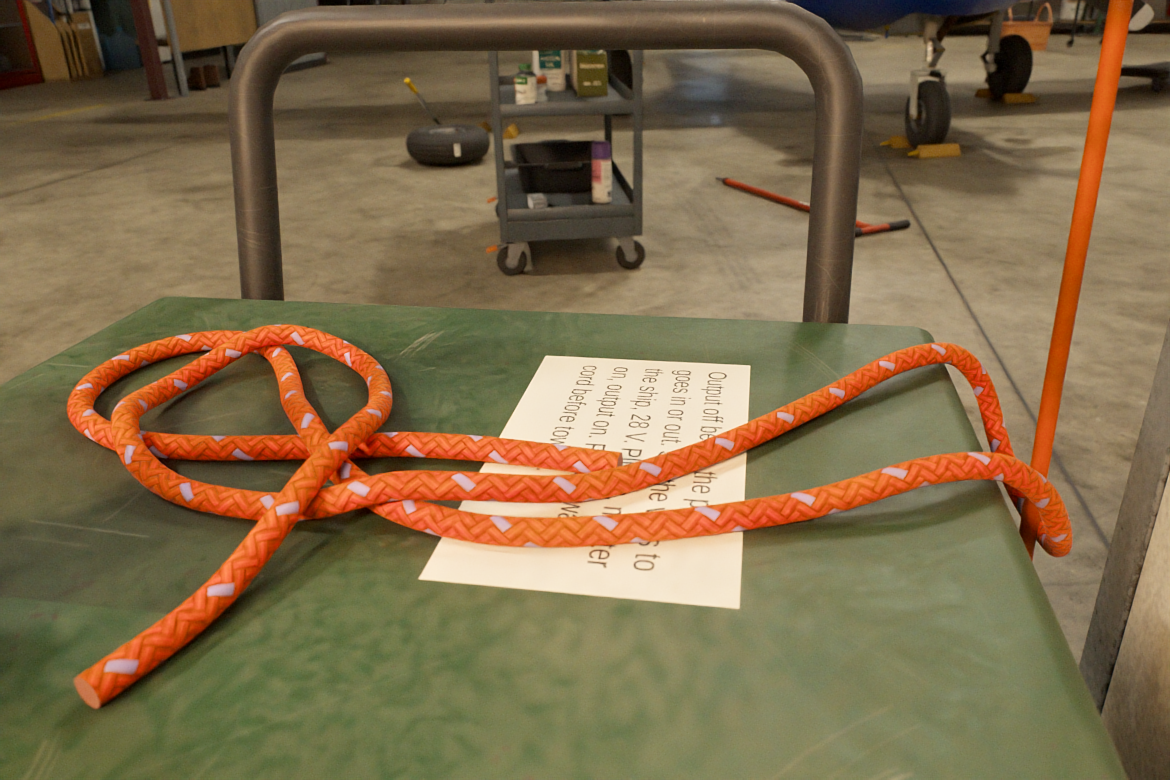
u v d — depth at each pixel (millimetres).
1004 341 2387
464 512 330
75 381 474
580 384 457
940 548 324
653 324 533
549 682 267
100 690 257
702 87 7517
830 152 530
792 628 286
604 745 245
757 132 5444
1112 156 4565
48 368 491
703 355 489
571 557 323
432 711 257
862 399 435
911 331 514
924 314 2582
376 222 3666
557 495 343
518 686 265
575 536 321
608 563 319
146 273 3095
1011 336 2417
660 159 4744
